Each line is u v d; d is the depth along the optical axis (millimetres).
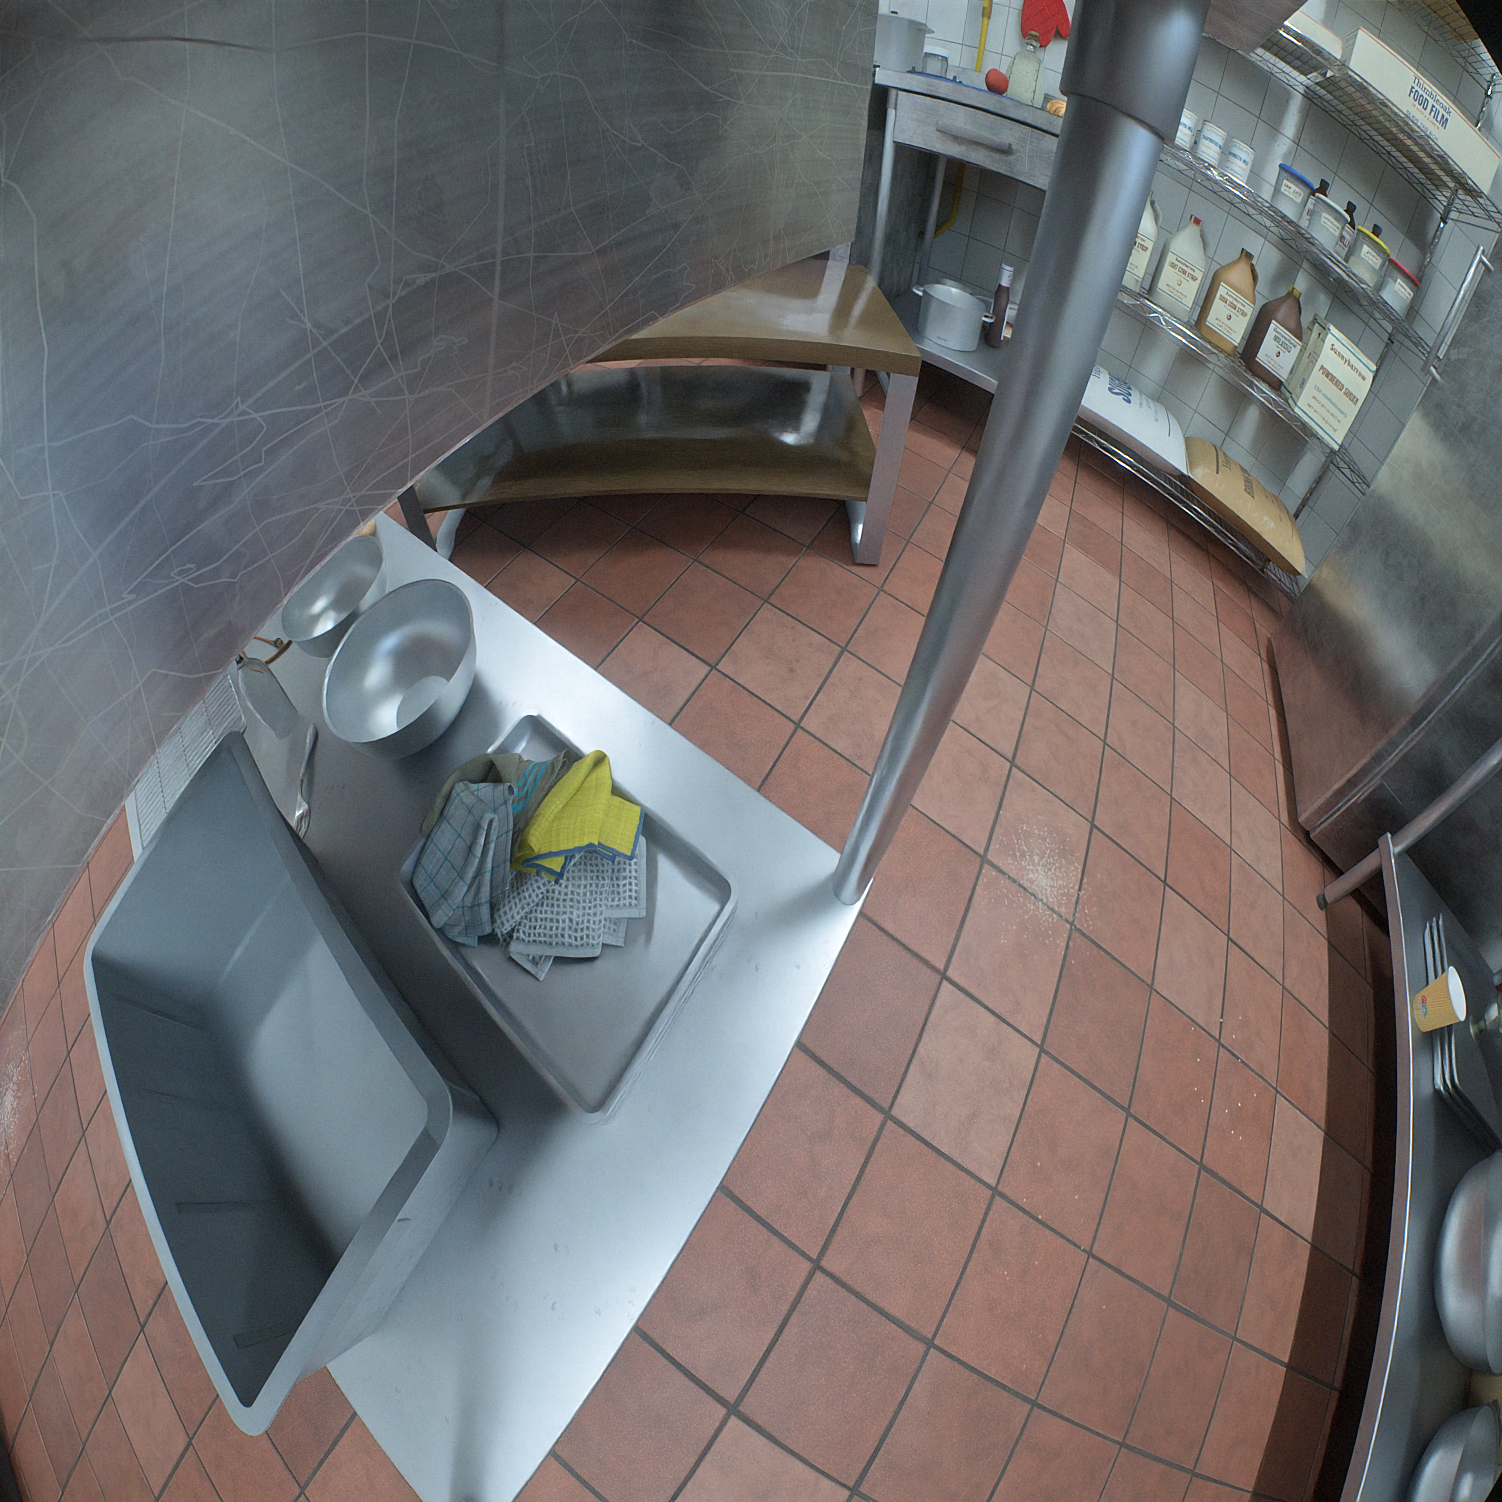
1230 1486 299
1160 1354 454
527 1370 340
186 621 63
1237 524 1197
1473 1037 321
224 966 478
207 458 56
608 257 111
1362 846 707
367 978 332
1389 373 680
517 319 100
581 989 478
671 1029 498
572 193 92
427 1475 273
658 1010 469
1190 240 886
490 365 100
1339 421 769
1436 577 451
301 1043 456
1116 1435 408
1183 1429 381
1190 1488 325
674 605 1126
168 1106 303
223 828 446
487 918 482
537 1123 449
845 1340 532
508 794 499
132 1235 442
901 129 950
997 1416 459
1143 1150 613
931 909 817
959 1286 556
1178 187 930
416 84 53
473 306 89
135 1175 223
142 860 358
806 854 587
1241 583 1346
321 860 564
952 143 906
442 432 98
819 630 1099
